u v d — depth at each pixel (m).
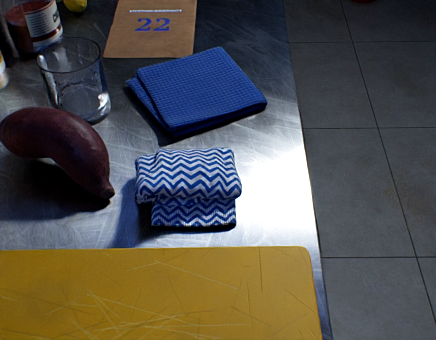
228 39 0.910
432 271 1.645
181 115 0.751
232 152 0.693
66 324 0.525
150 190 0.611
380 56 2.444
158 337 0.514
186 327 0.521
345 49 2.487
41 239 0.622
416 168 1.950
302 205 0.653
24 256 0.581
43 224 0.637
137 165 0.664
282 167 0.698
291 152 0.717
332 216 1.799
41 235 0.626
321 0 2.804
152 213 0.641
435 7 2.740
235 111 0.758
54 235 0.626
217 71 0.825
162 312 0.532
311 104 2.211
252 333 0.516
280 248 0.584
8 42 0.912
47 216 0.646
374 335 1.501
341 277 1.634
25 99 0.803
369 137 2.068
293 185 0.676
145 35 0.920
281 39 0.908
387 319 1.535
